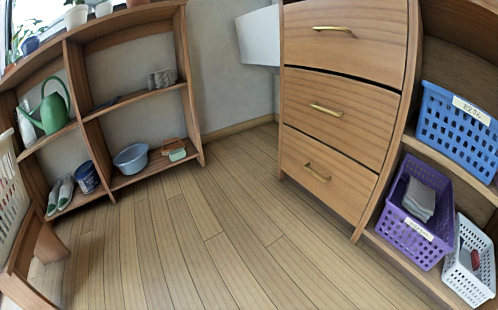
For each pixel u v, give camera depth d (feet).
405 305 0.873
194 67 3.115
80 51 1.576
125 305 1.132
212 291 1.409
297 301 1.276
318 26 1.292
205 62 3.197
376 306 1.014
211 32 2.985
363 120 1.250
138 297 1.246
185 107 3.050
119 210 2.252
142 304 1.194
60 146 1.950
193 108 2.619
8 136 0.527
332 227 1.918
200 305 1.282
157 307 1.204
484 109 0.577
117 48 2.111
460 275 0.471
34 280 0.740
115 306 1.086
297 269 1.552
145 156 2.664
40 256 0.991
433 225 1.210
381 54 0.912
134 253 1.681
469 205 0.932
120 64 2.264
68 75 1.274
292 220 2.090
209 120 3.779
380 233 1.382
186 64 2.273
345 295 1.217
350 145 1.441
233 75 3.667
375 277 1.264
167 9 1.864
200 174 2.988
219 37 3.121
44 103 1.238
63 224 1.798
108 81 2.241
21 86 0.953
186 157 2.897
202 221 2.151
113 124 2.578
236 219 2.166
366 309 1.031
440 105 1.196
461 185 1.084
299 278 1.468
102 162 2.188
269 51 2.453
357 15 0.937
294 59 1.700
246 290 1.417
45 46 0.840
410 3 0.533
